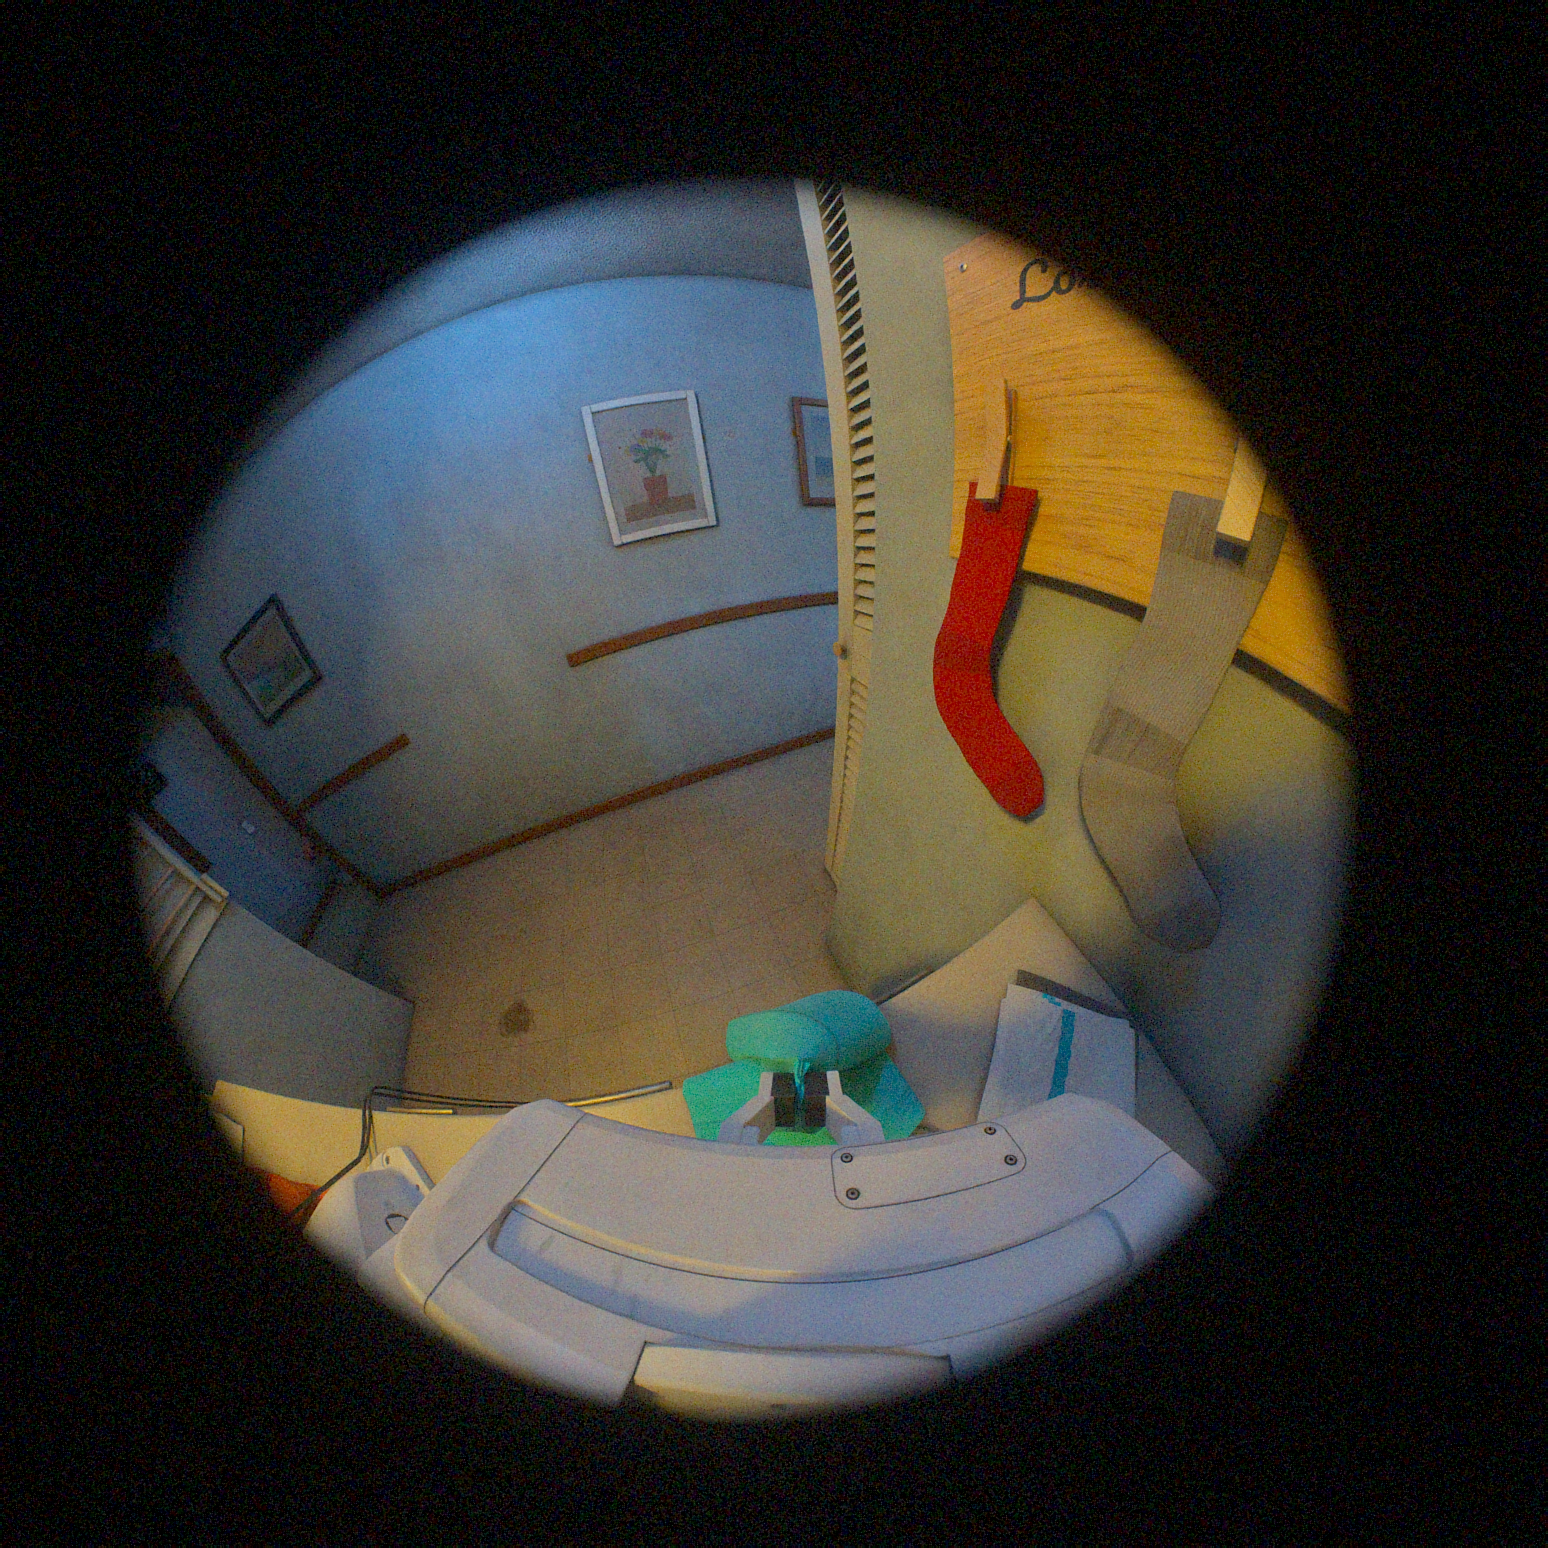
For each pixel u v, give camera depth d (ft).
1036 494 0.342
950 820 1.109
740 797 5.689
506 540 2.683
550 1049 2.836
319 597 1.748
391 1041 2.369
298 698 2.187
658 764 5.685
